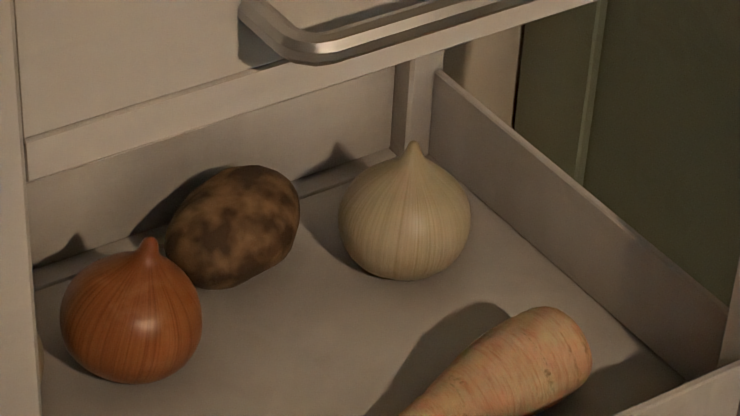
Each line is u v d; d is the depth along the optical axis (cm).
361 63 71.8
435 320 108.7
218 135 112.9
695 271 122.8
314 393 103.5
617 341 108.0
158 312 100.1
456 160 118.6
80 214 110.2
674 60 118.2
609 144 126.4
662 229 124.4
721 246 119.9
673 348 105.7
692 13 115.5
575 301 110.6
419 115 119.1
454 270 112.3
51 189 108.1
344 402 103.1
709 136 117.6
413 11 66.8
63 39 63.7
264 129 114.7
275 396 103.2
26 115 64.5
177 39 66.4
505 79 131.5
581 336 101.8
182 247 106.7
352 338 107.2
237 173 110.0
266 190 109.3
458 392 99.2
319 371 104.9
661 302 105.4
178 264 107.1
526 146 111.9
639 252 105.7
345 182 118.6
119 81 65.9
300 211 116.0
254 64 68.9
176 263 107.1
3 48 62.2
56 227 109.8
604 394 104.5
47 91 64.4
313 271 111.6
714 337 102.4
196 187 114.1
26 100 64.2
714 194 118.9
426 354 106.4
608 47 123.4
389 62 72.6
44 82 64.2
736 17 112.3
